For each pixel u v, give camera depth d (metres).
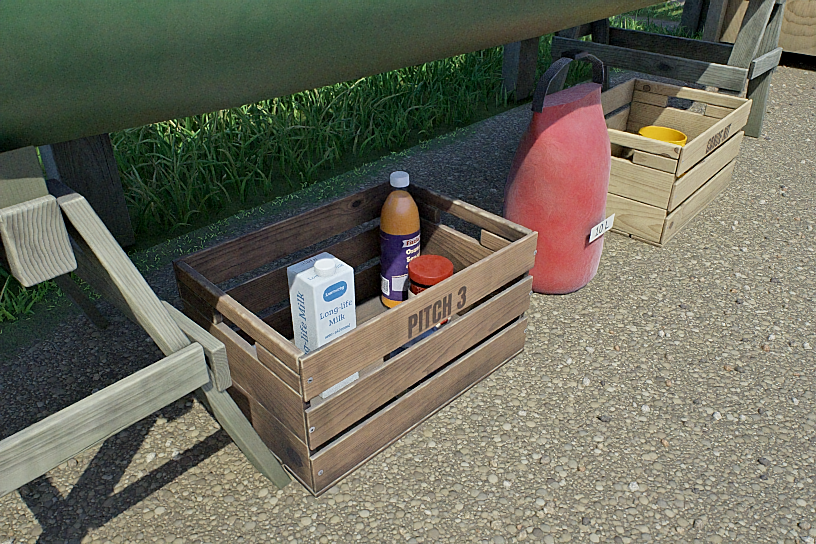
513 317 1.077
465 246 1.146
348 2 0.566
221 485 0.897
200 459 0.937
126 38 0.463
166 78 0.505
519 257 1.018
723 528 0.844
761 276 1.378
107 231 0.572
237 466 0.926
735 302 1.293
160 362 0.656
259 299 1.083
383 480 0.907
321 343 0.977
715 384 1.083
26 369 1.103
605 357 1.142
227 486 0.896
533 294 1.312
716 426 1.000
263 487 0.895
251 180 1.649
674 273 1.386
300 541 0.823
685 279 1.365
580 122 1.179
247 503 0.872
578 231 1.230
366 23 0.598
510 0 0.726
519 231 1.041
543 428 0.994
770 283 1.354
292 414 0.830
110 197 1.396
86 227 0.556
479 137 2.095
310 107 2.175
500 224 1.065
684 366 1.123
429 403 0.992
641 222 1.485
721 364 1.128
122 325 1.212
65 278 1.117
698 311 1.265
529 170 1.188
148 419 1.004
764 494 0.890
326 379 0.798
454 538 0.828
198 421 1.002
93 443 0.622
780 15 1.818
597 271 1.390
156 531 0.834
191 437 0.973
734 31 2.969
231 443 0.963
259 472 0.917
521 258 1.023
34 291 1.283
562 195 1.186
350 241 1.185
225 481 0.903
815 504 0.877
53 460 0.596
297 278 0.948
